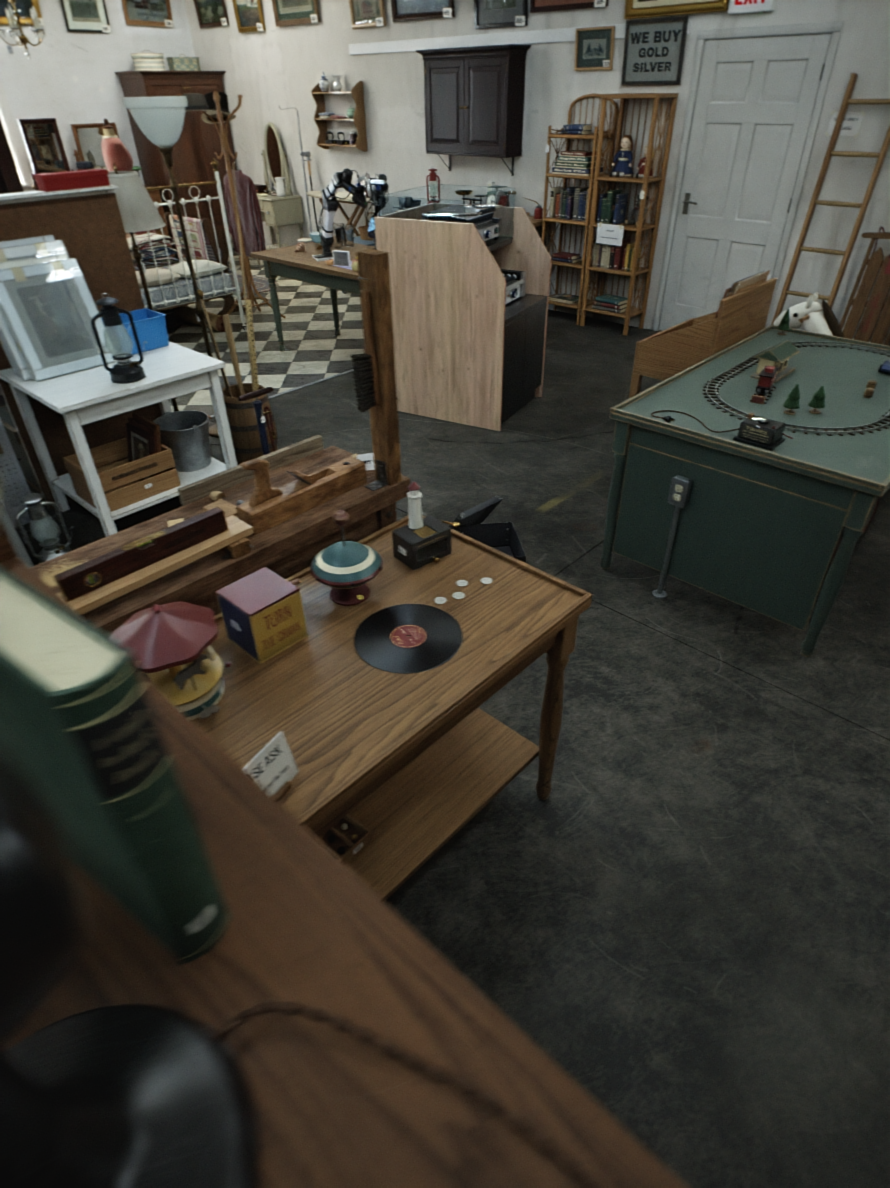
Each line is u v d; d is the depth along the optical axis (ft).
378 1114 1.155
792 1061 5.116
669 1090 4.979
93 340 9.966
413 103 22.629
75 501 12.330
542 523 11.472
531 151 20.581
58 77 25.818
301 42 24.682
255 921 1.427
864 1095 4.938
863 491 7.289
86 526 11.610
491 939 5.881
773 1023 5.324
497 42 19.778
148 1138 1.032
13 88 25.001
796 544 8.174
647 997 5.489
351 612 5.498
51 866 0.631
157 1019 1.205
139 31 27.093
